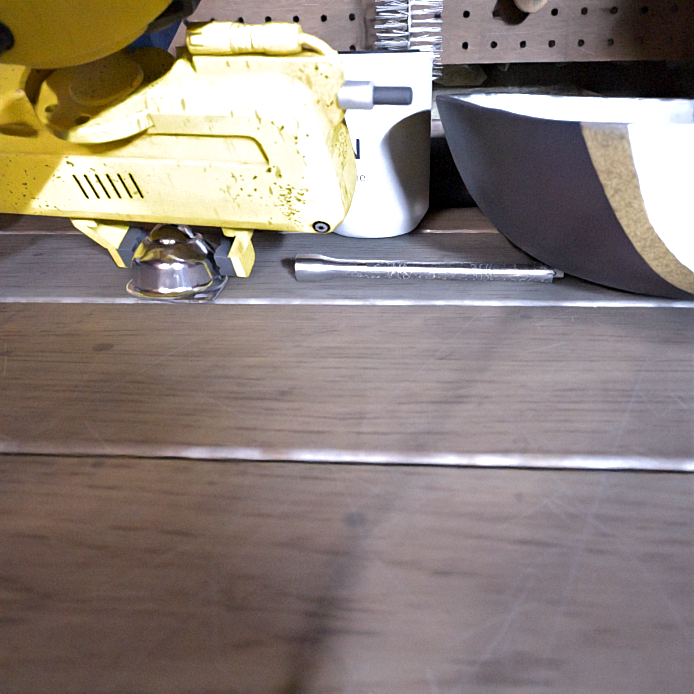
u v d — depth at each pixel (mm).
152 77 279
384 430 220
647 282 282
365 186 413
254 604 152
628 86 689
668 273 270
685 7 569
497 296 333
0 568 165
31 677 135
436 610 149
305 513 182
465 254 401
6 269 395
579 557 164
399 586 156
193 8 238
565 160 253
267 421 227
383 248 417
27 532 177
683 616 146
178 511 184
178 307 330
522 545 168
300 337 292
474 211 503
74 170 302
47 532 177
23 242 451
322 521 178
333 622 147
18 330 307
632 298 326
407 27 536
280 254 410
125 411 235
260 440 216
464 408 232
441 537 171
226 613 150
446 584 156
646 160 235
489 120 273
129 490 193
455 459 206
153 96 260
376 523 177
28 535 176
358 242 431
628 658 136
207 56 257
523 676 133
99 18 220
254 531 175
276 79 254
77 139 267
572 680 132
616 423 220
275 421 227
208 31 247
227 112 258
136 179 298
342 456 209
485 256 396
